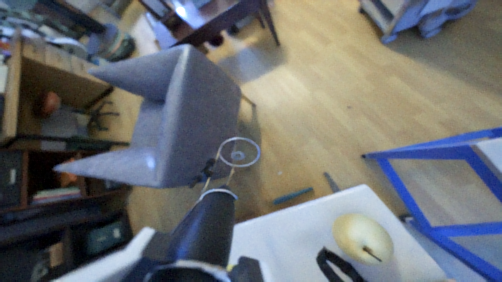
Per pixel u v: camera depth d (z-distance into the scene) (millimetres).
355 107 993
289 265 304
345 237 225
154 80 696
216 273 69
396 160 865
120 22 2356
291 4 1334
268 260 318
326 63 1119
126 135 1733
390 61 979
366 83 1000
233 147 871
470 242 710
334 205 299
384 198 848
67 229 1120
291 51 1238
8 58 1334
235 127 887
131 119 1762
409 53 952
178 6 1914
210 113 671
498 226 560
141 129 910
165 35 1038
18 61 1281
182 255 77
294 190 1013
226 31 1488
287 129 1115
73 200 1144
